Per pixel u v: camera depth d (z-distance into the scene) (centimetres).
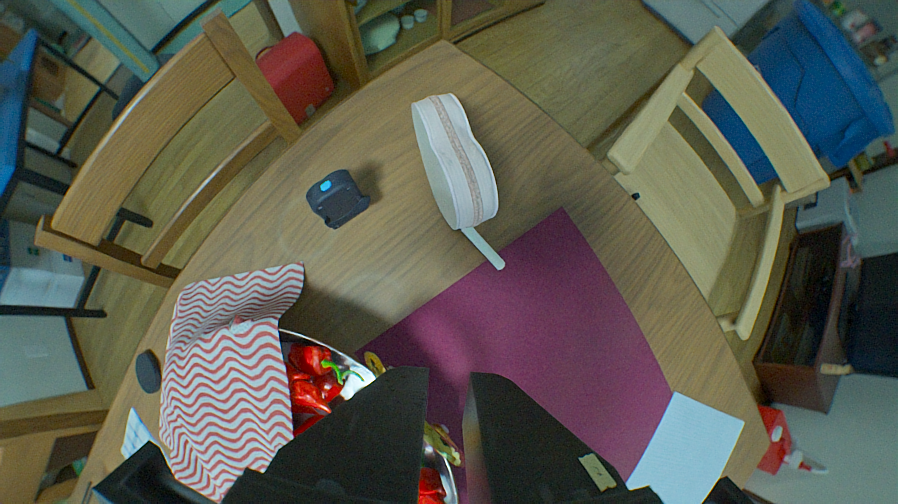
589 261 28.6
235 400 19.6
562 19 119.3
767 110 27.2
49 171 78.2
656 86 47.8
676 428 26.3
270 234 28.2
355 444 6.7
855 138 37.9
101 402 80.2
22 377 42.3
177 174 100.7
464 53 32.0
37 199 65.4
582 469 6.2
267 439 18.5
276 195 28.7
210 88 25.5
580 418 26.5
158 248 35.3
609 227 29.5
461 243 28.7
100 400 80.3
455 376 26.8
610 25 121.5
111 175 20.5
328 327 27.2
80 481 19.3
